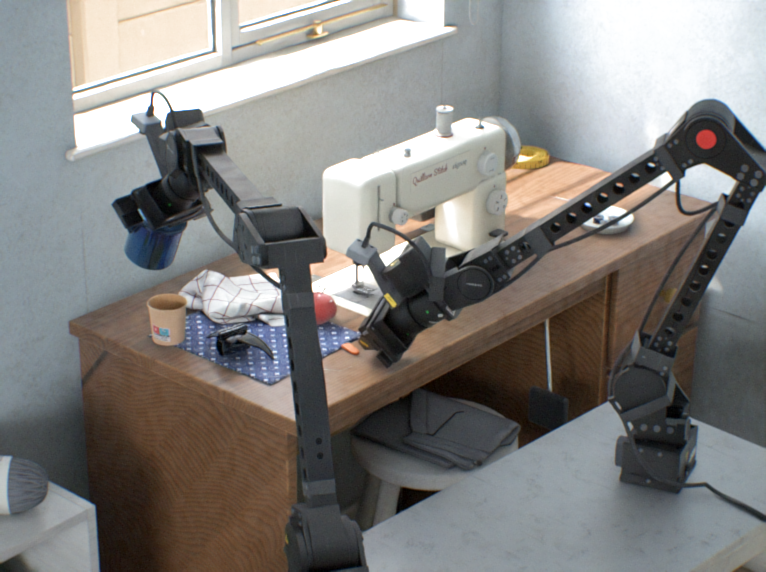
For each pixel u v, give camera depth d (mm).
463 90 3600
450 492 2659
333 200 2895
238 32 3266
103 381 2887
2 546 2544
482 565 2485
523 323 3023
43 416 2987
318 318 2851
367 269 3075
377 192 2865
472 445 3125
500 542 2538
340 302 2954
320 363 2219
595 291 3169
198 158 2592
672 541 2544
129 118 3000
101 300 3012
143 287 3078
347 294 2982
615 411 2889
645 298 3267
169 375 2750
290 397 2654
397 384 2802
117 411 2887
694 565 2489
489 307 2941
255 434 2673
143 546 2957
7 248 2828
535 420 3220
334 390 2675
